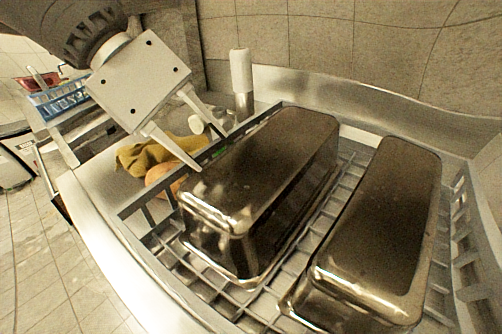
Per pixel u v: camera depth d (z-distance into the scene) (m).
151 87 0.257
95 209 0.452
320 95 0.661
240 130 0.503
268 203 0.284
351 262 0.205
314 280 0.206
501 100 0.381
